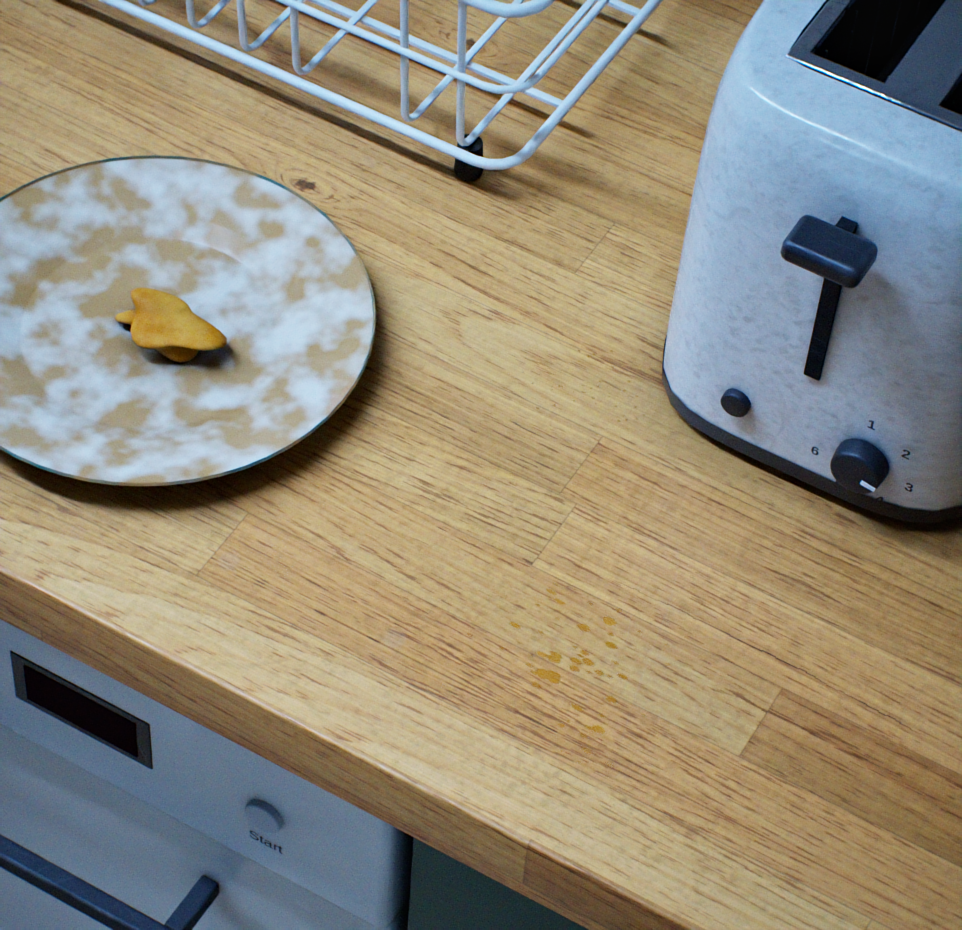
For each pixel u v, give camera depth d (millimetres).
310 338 1228
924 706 1129
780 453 1188
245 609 1143
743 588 1164
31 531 1163
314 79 1353
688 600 1158
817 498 1198
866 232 1081
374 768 1099
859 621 1156
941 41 1104
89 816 1312
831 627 1153
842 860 1080
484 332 1250
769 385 1164
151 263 1260
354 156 1319
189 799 1234
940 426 1135
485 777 1096
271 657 1128
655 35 1387
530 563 1166
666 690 1128
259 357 1227
